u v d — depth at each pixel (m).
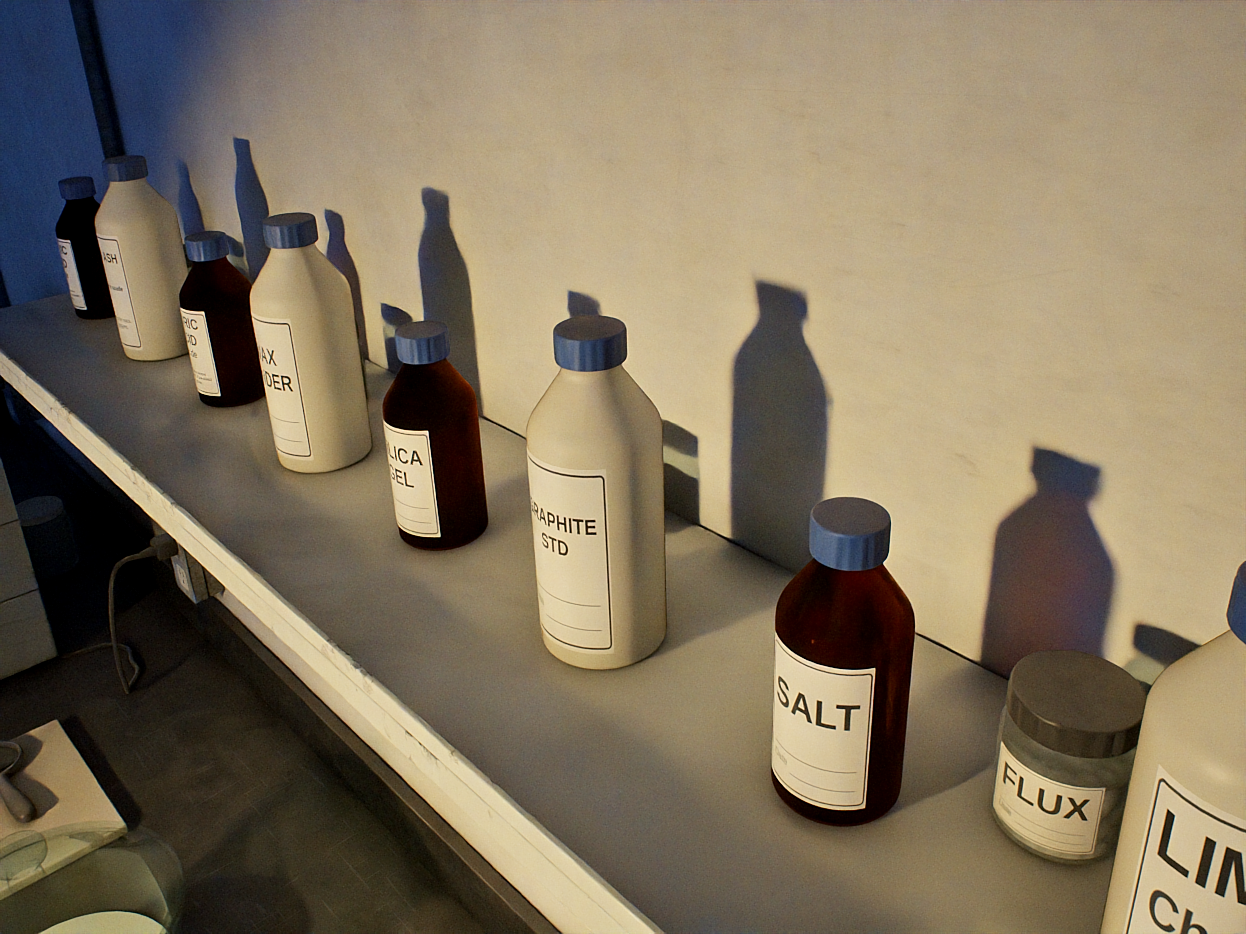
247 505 0.796
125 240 1.015
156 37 1.206
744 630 0.636
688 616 0.651
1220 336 0.454
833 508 0.470
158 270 1.036
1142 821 0.367
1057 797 0.460
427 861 1.288
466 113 0.809
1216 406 0.464
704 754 0.544
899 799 0.512
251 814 1.392
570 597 0.589
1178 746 0.345
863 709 0.468
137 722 1.562
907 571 0.621
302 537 0.752
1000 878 0.469
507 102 0.768
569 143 0.731
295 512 0.784
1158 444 0.488
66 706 1.601
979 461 0.562
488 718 0.575
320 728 1.439
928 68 0.517
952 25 0.502
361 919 1.240
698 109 0.635
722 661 0.611
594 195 0.728
